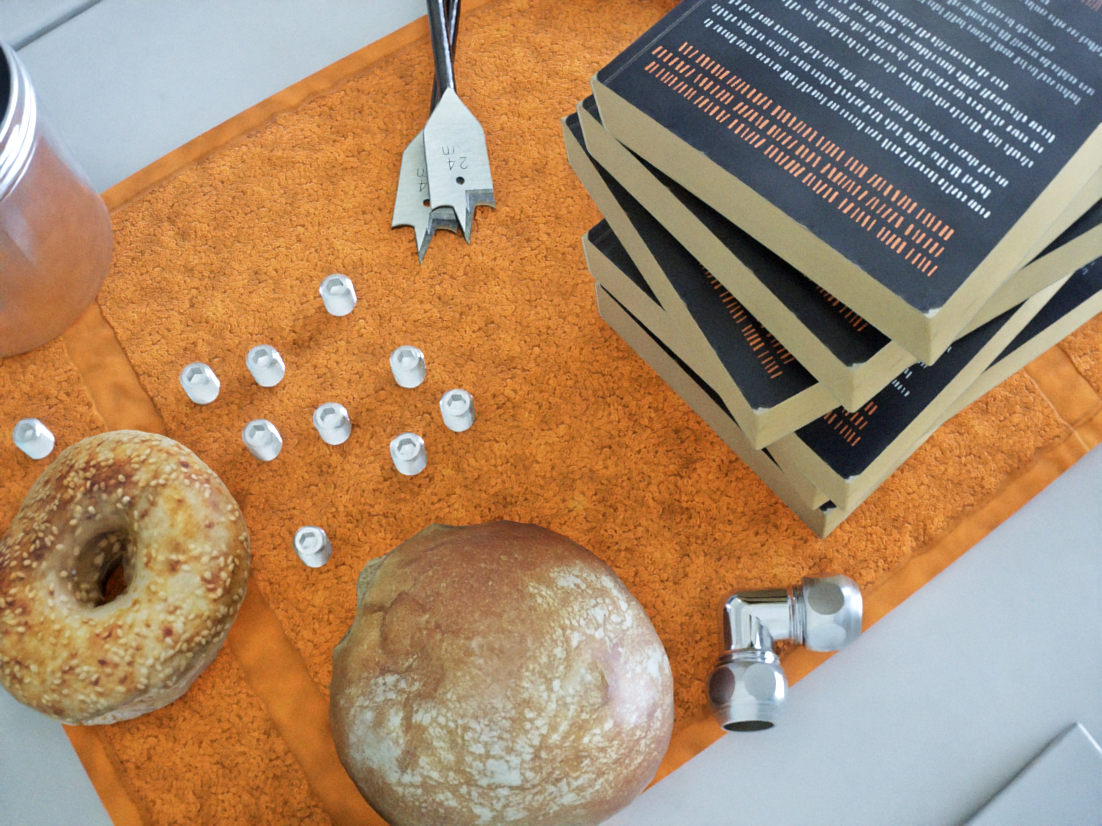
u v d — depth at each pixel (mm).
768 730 369
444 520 395
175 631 348
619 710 320
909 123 295
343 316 426
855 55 307
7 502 398
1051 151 287
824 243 283
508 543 343
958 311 280
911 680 374
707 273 335
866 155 292
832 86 303
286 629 380
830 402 333
